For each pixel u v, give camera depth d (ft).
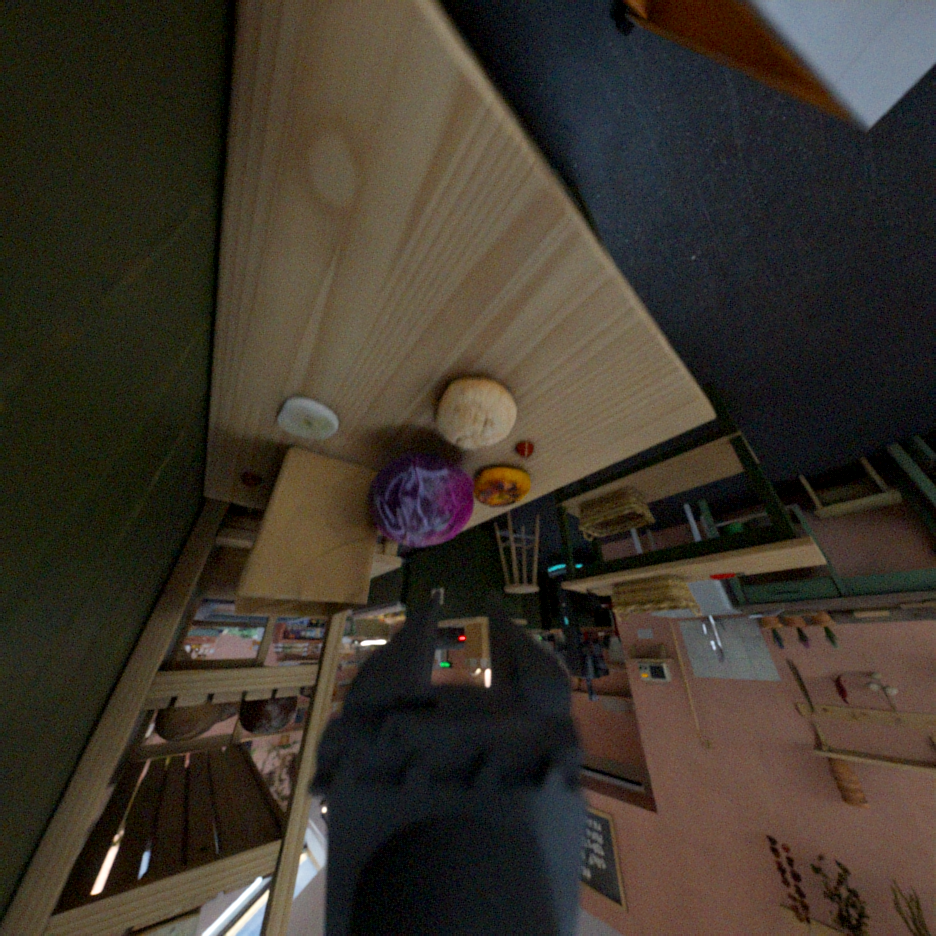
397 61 0.525
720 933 6.860
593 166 2.492
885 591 5.599
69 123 0.320
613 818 9.012
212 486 1.874
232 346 1.013
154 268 0.559
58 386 0.445
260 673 2.035
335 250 0.773
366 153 0.622
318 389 1.186
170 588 1.900
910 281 3.322
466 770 0.291
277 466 1.680
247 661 4.500
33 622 0.624
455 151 0.621
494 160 0.634
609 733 12.590
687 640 8.934
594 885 8.836
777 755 7.012
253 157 0.625
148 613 1.793
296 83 0.544
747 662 7.835
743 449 3.949
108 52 0.330
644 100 2.193
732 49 1.041
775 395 4.827
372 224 0.727
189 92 0.472
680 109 2.232
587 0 1.850
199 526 2.103
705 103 2.209
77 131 0.331
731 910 6.840
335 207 0.698
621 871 8.486
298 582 1.293
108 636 1.181
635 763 11.610
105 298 0.473
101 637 1.101
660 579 4.492
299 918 12.370
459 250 0.776
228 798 2.632
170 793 2.740
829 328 3.807
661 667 8.946
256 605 1.868
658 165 2.492
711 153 2.435
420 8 0.482
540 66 2.059
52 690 0.855
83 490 0.615
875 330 3.840
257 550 1.249
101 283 0.448
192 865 1.609
